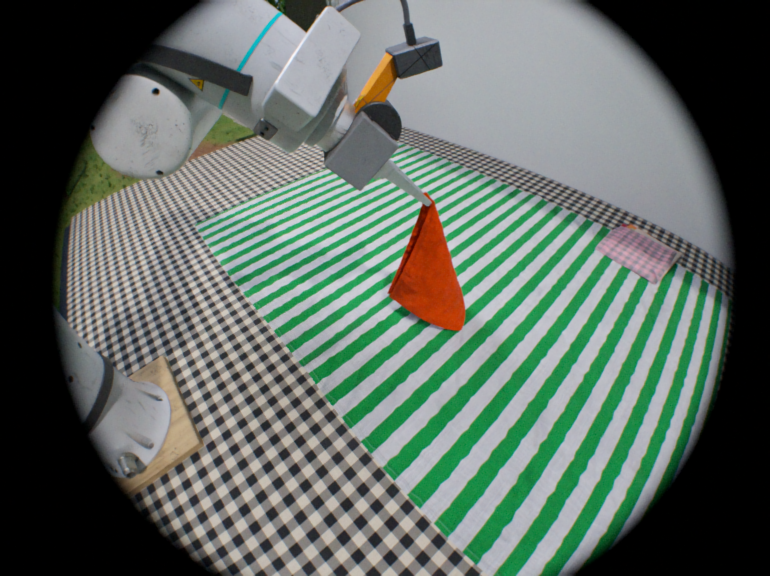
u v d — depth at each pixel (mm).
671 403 410
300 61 198
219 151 1154
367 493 357
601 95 683
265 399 445
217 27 176
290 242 712
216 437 403
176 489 350
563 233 715
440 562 302
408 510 342
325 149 288
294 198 855
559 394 438
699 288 576
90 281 639
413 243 444
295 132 243
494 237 707
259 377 471
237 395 449
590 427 400
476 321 538
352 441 402
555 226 735
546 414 418
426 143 1119
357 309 564
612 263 637
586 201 821
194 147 253
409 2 910
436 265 433
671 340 491
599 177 799
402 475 370
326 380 464
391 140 279
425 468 376
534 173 939
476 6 773
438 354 493
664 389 428
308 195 865
